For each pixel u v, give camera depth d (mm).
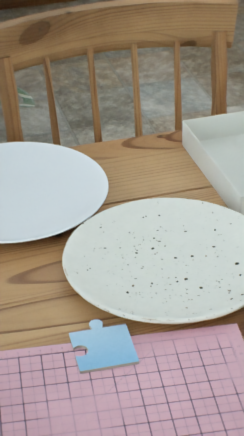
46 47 1590
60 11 1579
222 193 1386
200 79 3492
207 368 1091
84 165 1443
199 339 1133
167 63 3613
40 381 1080
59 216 1345
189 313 1153
